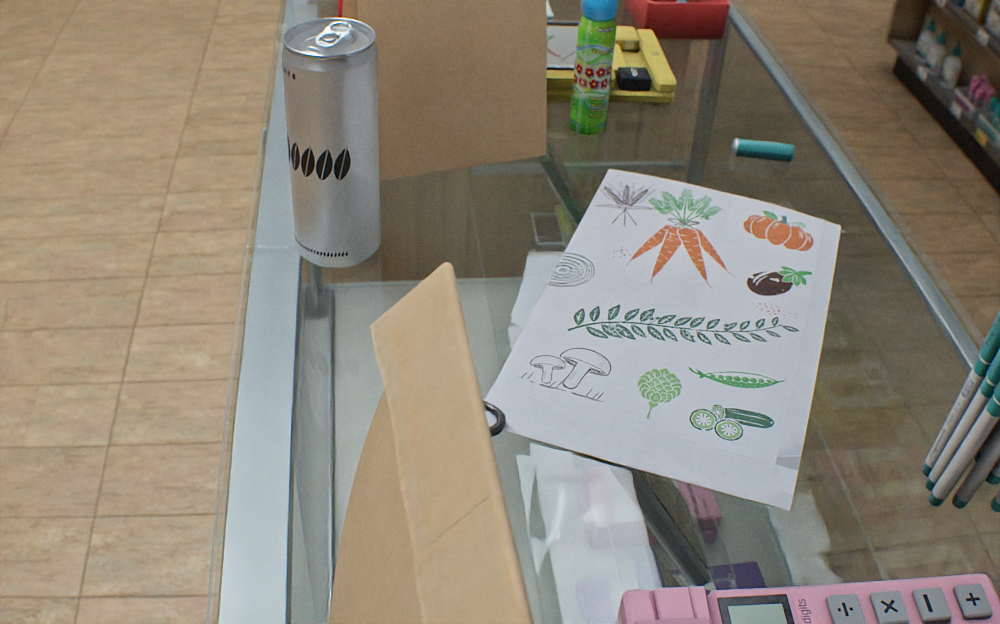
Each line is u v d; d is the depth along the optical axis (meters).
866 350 2.122
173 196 2.451
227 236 2.332
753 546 1.007
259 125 2.733
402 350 0.325
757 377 0.614
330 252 0.670
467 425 0.283
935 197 2.623
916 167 2.741
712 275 0.688
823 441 1.908
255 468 0.556
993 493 1.812
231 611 0.489
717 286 0.679
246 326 0.647
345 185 0.641
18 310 2.093
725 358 0.626
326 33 0.610
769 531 1.022
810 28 3.452
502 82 0.766
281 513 0.532
